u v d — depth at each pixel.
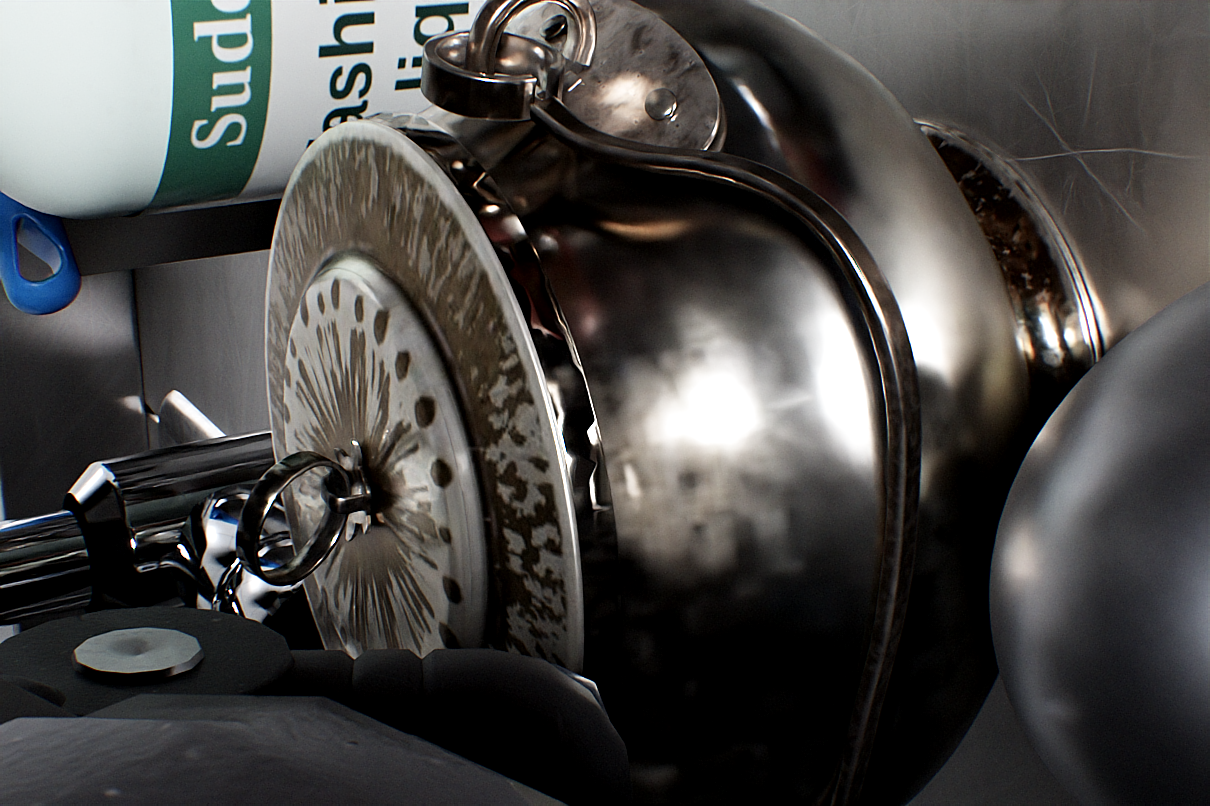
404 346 0.201
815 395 0.186
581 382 0.184
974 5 0.239
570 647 0.187
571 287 0.190
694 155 0.181
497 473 0.192
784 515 0.188
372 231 0.211
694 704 0.197
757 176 0.175
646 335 0.189
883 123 0.199
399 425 0.204
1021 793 0.260
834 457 0.186
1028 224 0.233
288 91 0.266
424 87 0.193
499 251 0.188
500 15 0.193
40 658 0.116
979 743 0.266
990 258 0.204
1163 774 0.134
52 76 0.251
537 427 0.184
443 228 0.195
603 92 0.202
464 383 0.195
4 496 0.630
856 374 0.185
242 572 0.368
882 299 0.172
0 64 0.251
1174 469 0.134
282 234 0.240
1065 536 0.139
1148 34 0.214
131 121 0.257
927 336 0.188
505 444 0.190
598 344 0.188
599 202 0.195
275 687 0.114
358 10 0.265
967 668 0.199
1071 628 0.137
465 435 0.195
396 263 0.206
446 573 0.200
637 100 0.199
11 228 0.442
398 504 0.209
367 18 0.266
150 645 0.118
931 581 0.190
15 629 0.652
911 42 0.251
